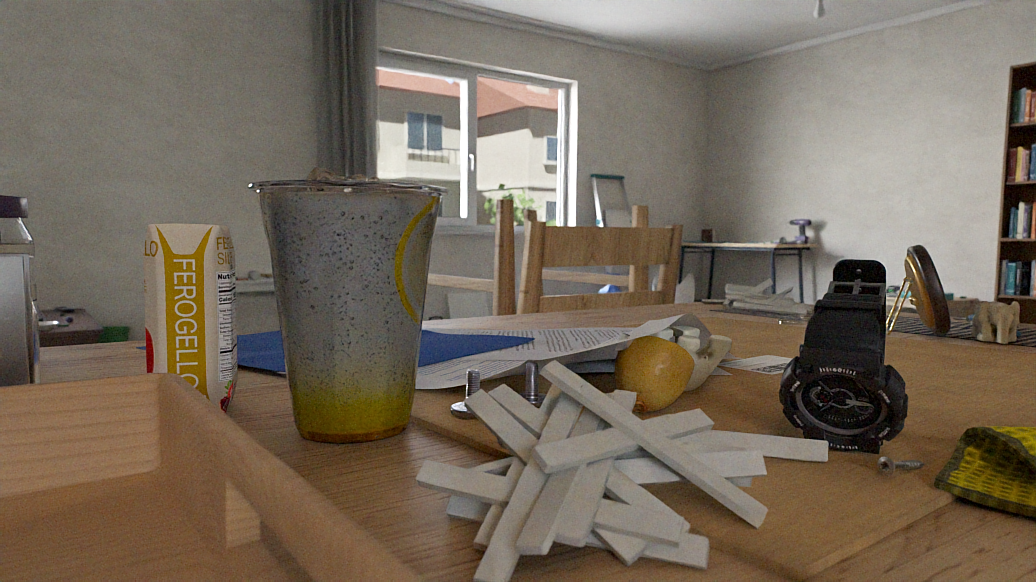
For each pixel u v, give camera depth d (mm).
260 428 370
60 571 202
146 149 4383
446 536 239
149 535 225
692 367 389
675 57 6904
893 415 306
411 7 5330
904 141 5732
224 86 4615
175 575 199
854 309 319
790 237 6587
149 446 282
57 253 4159
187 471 240
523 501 228
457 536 239
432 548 230
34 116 4056
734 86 7032
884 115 5853
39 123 4071
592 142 6442
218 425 211
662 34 6178
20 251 510
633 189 6778
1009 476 290
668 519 222
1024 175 4854
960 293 5440
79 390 267
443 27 5495
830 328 311
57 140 4123
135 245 4383
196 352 376
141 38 4331
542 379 482
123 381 276
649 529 220
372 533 241
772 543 228
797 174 6506
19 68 4004
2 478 255
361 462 316
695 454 257
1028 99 4822
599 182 6524
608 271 6272
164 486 266
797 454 310
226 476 195
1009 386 478
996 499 268
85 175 4211
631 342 390
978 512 267
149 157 4395
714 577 213
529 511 224
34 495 258
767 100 6734
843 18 5723
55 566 205
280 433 361
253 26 4693
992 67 5220
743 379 490
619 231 1505
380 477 297
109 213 4293
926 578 215
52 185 4124
